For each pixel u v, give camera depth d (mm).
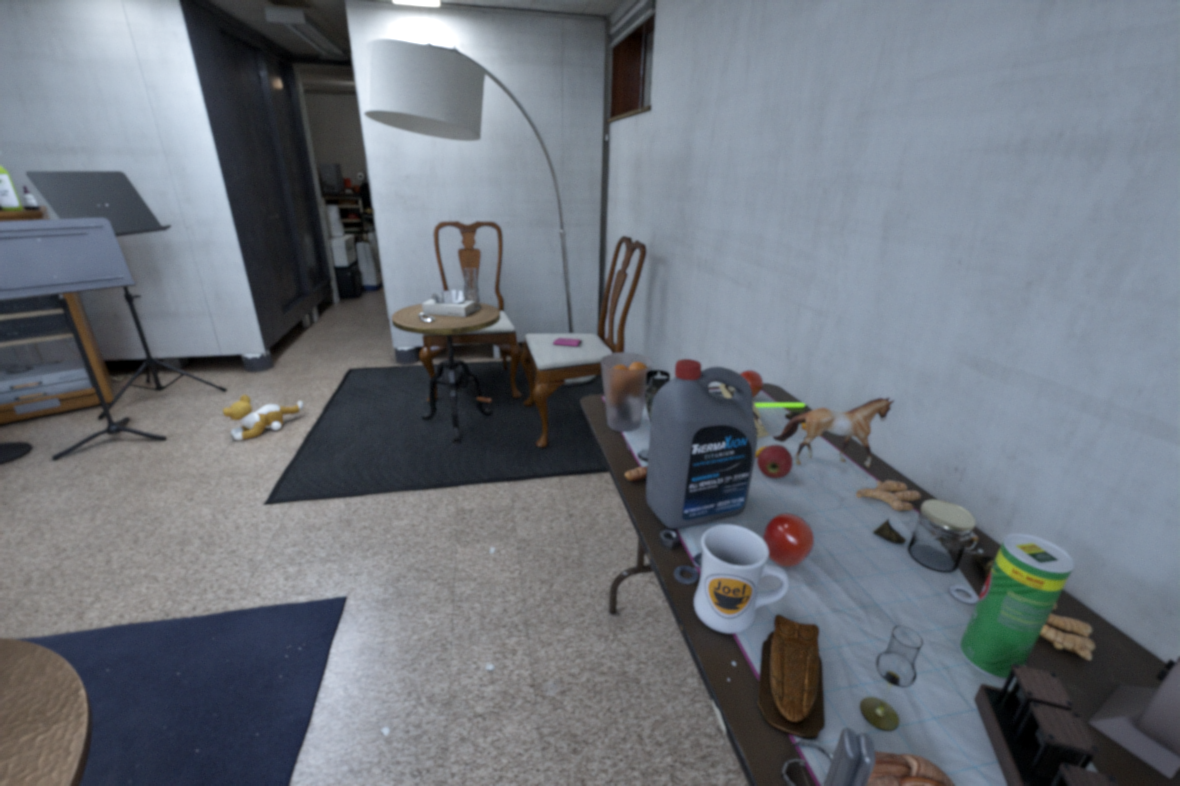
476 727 1330
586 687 1439
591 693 1422
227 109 3187
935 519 810
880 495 1003
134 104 2855
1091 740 506
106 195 2724
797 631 664
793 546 785
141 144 2931
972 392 986
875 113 1177
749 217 1748
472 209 3421
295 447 2611
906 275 1120
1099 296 773
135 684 1413
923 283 1079
